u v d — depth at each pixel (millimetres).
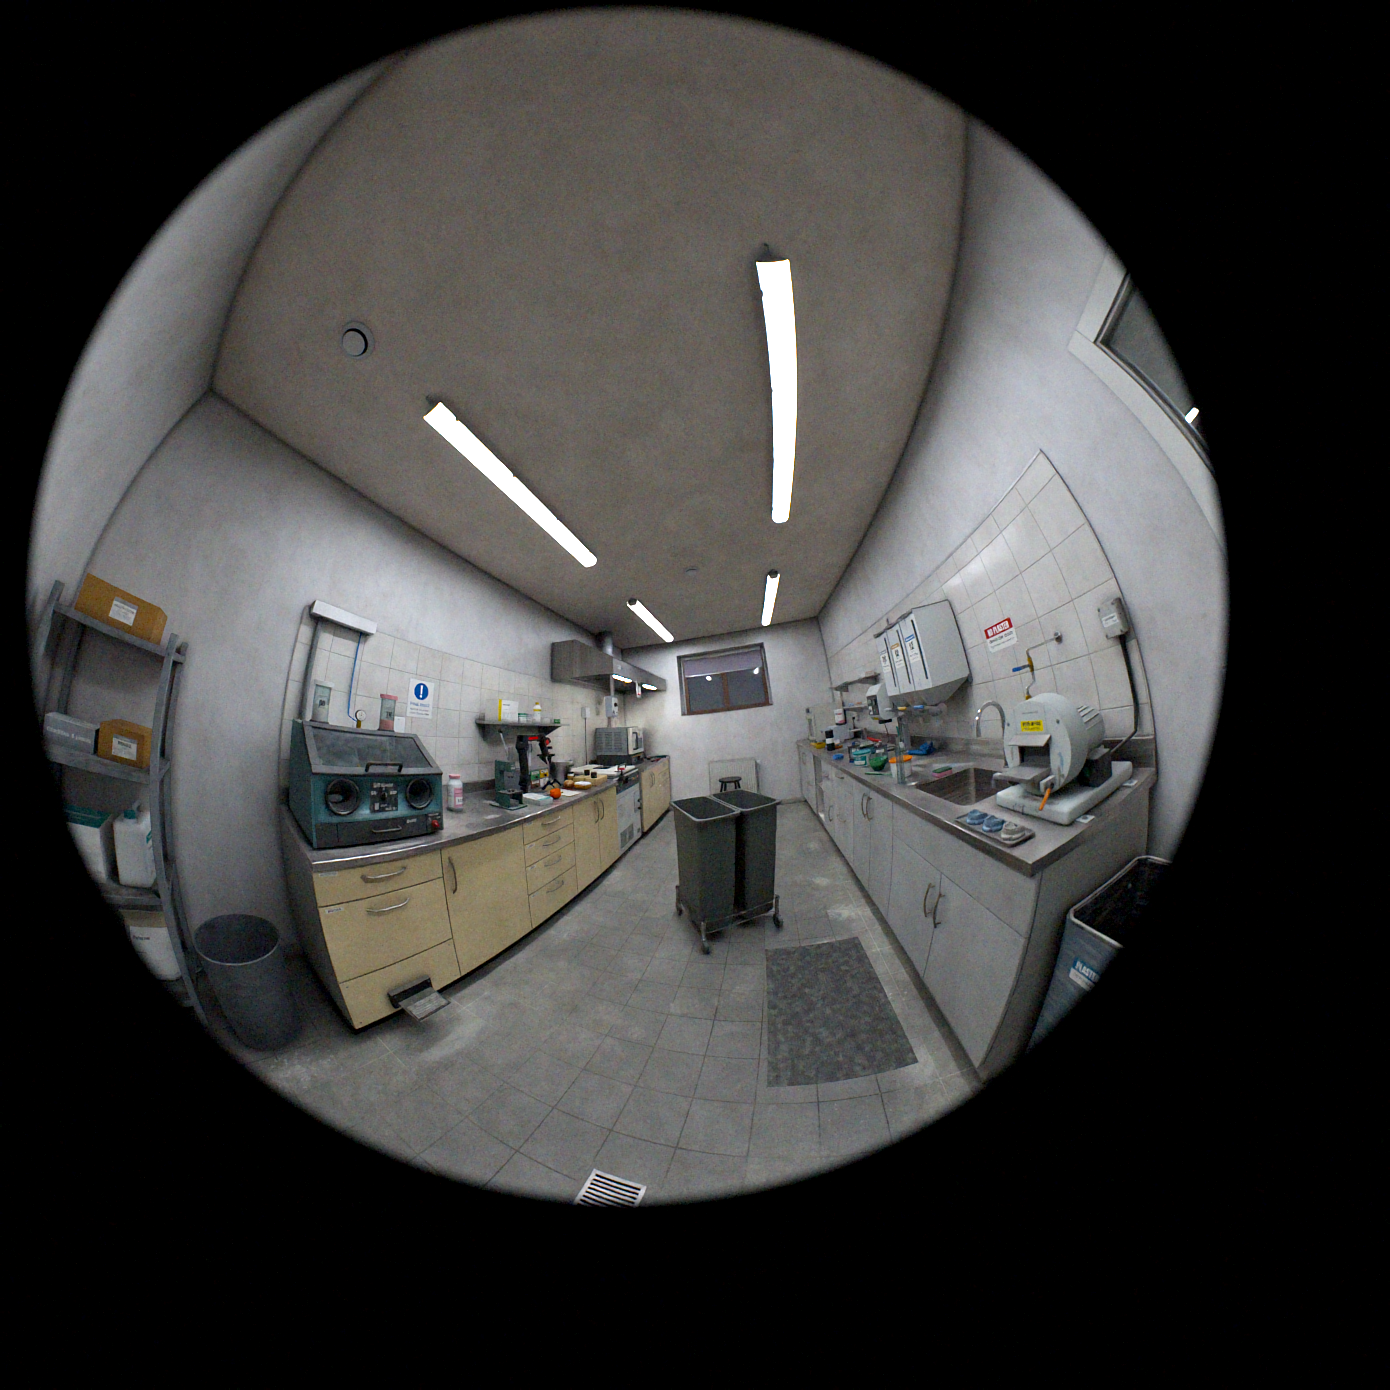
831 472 1482
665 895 1609
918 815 663
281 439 832
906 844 720
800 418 1168
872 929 699
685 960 888
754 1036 336
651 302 731
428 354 785
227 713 539
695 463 1494
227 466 565
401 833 793
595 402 1136
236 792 459
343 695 1147
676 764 4114
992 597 765
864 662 2470
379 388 844
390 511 1589
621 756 3342
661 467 1522
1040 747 298
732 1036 361
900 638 1355
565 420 1212
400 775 887
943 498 1004
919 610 1178
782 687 3936
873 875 936
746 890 1160
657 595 3102
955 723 1048
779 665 4061
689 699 4702
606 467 1508
